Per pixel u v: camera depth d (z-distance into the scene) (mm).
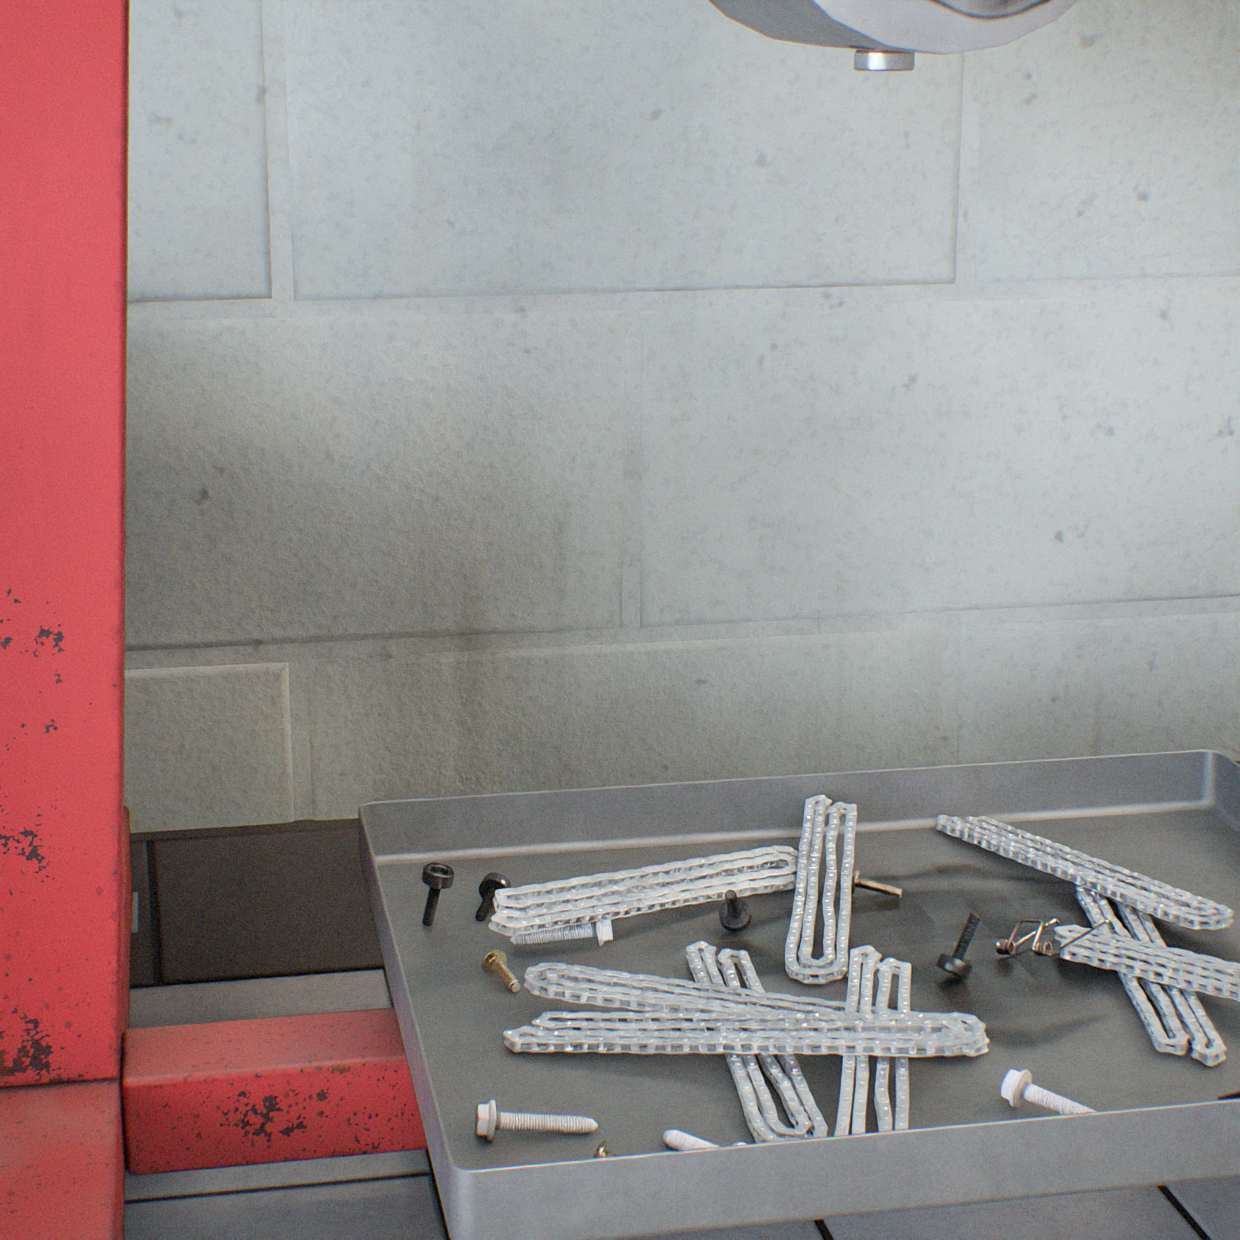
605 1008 1135
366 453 1503
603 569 1553
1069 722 1647
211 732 1529
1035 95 1527
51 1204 958
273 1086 1083
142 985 1560
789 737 1609
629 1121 1020
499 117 1464
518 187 1477
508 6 1448
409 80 1448
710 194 1502
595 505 1541
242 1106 1082
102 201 968
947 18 1016
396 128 1454
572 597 1554
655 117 1483
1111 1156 956
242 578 1508
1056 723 1646
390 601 1531
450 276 1483
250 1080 1080
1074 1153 952
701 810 1358
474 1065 1074
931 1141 938
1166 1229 1253
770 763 1611
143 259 1445
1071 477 1600
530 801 1336
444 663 1548
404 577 1528
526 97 1464
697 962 1170
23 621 1006
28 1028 1053
